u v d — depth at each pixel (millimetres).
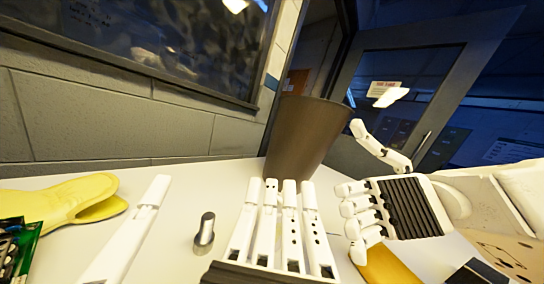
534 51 2046
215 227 212
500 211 112
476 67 737
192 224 204
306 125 292
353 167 1191
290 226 93
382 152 171
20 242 110
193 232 193
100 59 266
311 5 1403
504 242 131
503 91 3106
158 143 430
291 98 315
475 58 738
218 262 60
